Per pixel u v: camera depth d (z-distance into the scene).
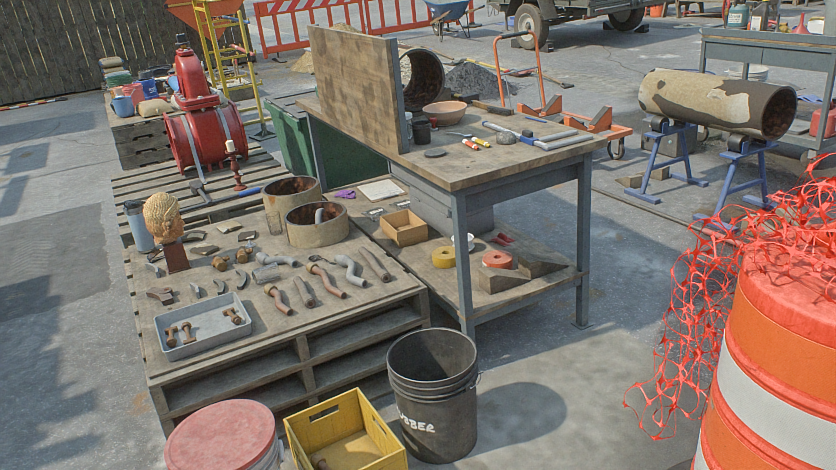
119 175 3.978
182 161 3.687
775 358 1.201
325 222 2.684
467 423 2.047
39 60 9.367
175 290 2.490
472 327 2.402
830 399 1.133
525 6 8.883
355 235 2.792
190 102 3.540
